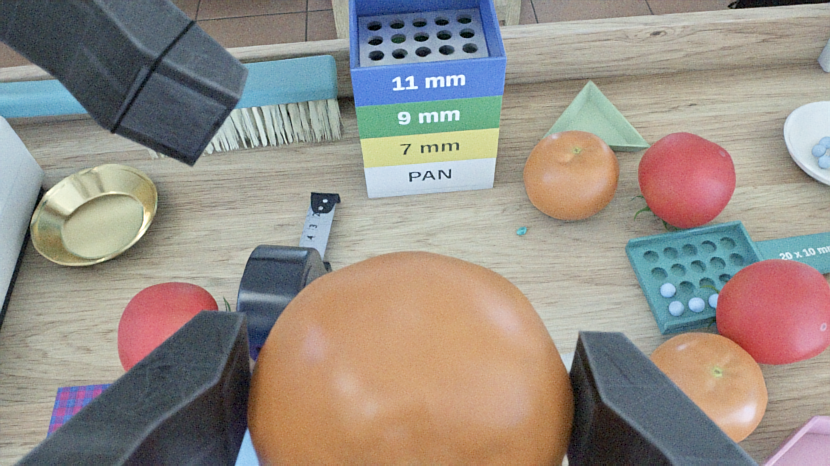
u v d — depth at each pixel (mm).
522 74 530
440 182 467
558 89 534
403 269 117
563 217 441
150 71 120
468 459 107
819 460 355
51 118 533
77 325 427
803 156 477
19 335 424
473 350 107
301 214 471
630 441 108
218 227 468
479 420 105
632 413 109
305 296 122
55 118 533
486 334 110
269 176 493
